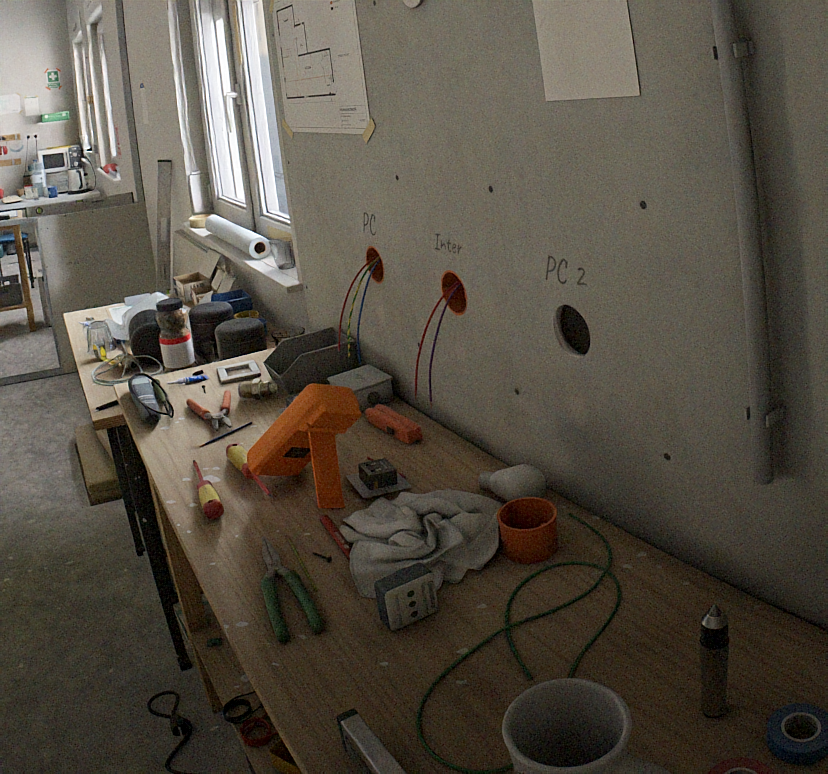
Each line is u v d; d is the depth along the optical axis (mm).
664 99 695
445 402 1097
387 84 1189
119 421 1436
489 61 944
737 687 467
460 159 1017
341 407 936
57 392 3300
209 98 2870
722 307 637
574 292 822
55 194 5686
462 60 997
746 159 589
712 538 636
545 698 410
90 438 2600
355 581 695
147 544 1497
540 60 856
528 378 906
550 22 834
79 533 2034
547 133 852
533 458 902
